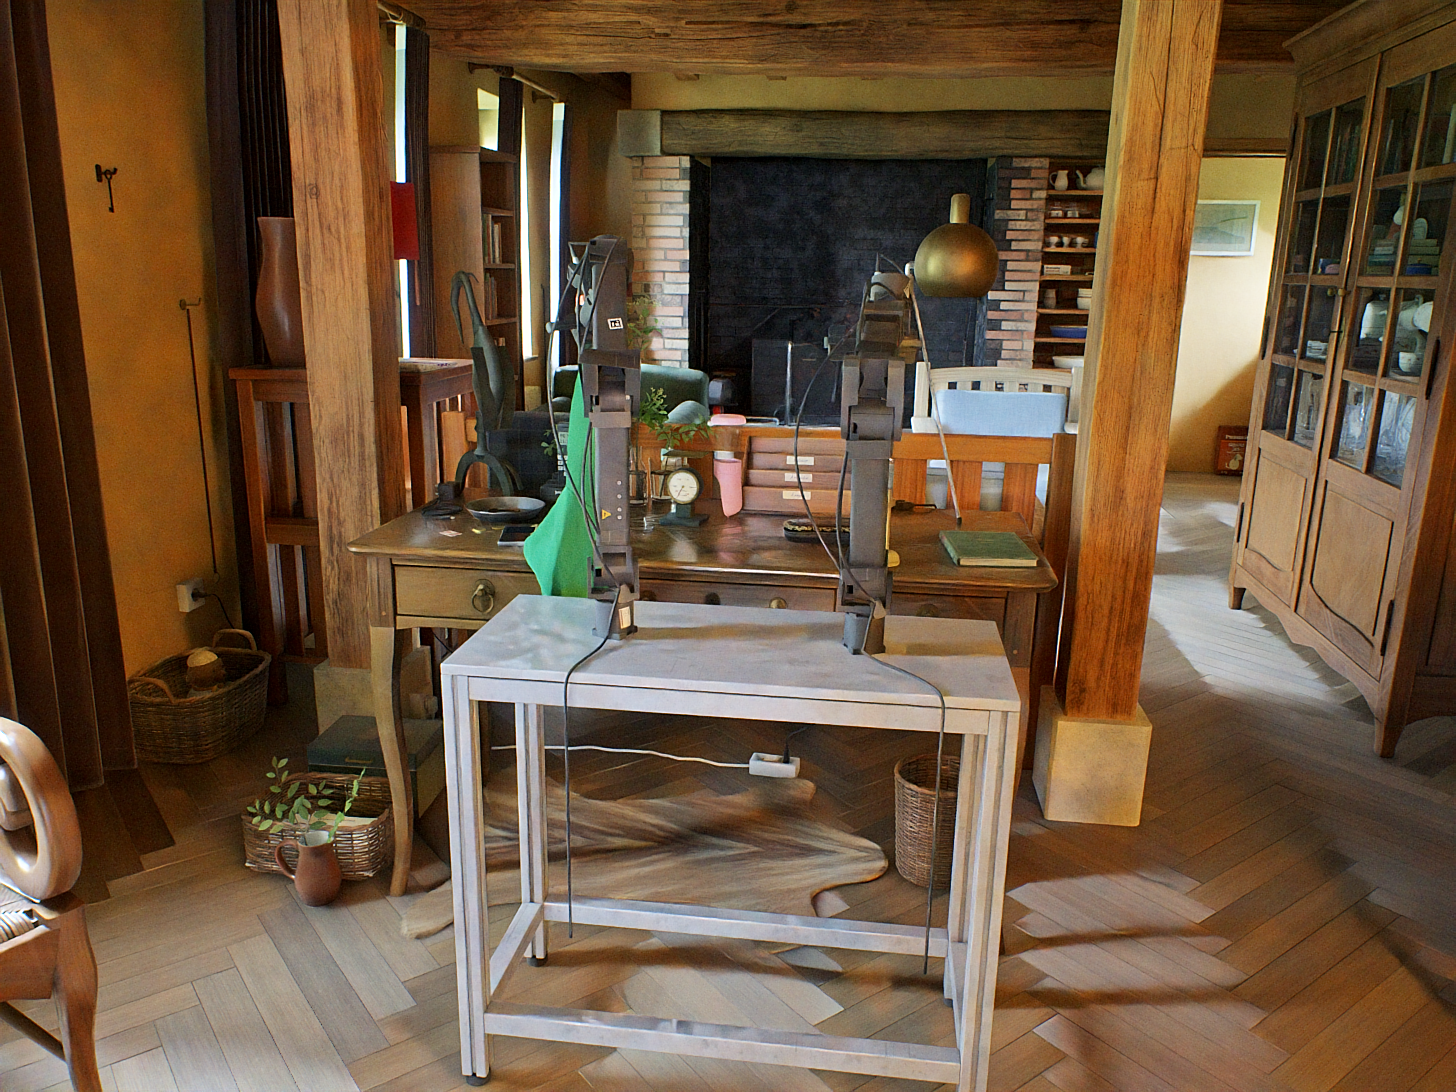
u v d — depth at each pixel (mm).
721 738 3119
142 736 2883
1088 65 4092
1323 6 3932
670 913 2030
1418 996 2052
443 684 1612
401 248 3148
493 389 2410
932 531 2285
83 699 2664
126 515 3011
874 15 4142
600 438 1675
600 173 7381
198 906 2269
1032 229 6308
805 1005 1997
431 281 4527
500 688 1603
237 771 2868
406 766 2265
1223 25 3985
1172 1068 1855
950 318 7257
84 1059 1556
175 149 3137
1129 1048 1901
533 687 1596
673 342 6747
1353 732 3236
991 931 1593
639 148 6440
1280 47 3980
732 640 1726
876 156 6337
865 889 2373
